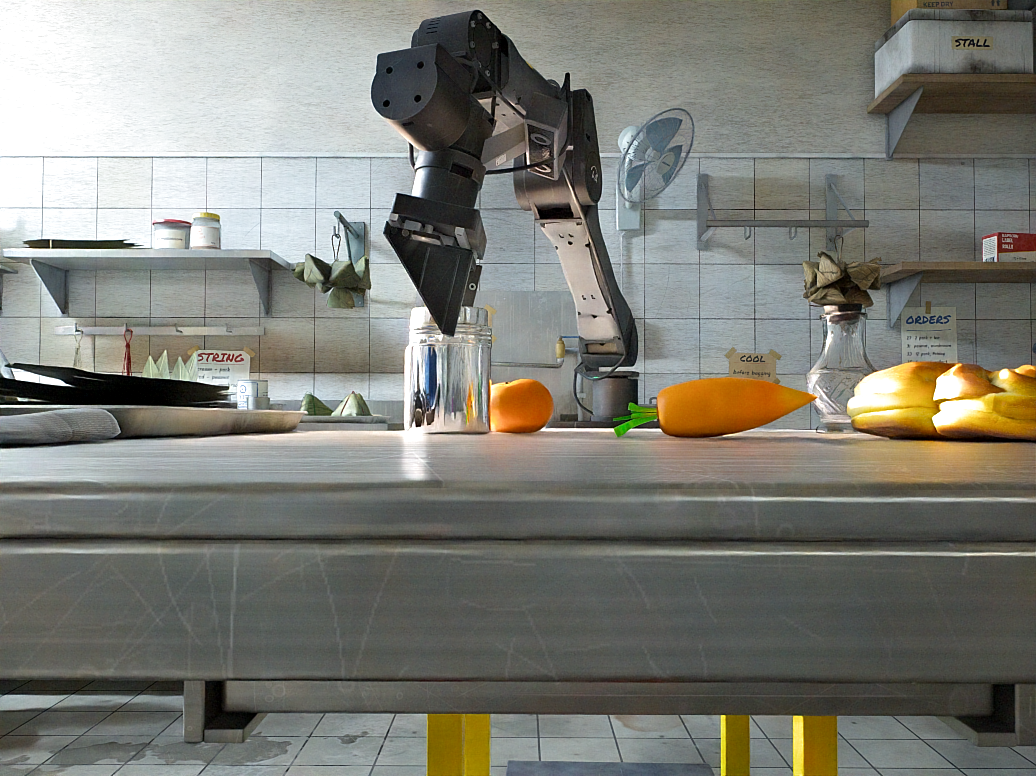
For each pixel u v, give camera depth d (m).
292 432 0.837
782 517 0.181
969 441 0.555
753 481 0.186
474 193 0.799
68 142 3.367
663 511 0.181
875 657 0.180
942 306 3.336
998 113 3.348
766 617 0.181
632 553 0.181
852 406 0.616
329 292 3.347
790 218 3.348
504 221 3.352
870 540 0.183
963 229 3.344
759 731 2.459
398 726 2.490
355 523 0.182
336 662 0.181
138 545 0.182
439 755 0.996
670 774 1.328
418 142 0.759
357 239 3.344
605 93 3.364
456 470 0.223
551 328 3.334
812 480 0.190
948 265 3.040
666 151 3.077
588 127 1.010
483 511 0.182
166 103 3.370
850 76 3.362
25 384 0.602
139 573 0.182
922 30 3.044
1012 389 0.527
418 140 0.754
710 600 0.181
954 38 3.046
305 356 3.340
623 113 3.361
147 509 0.182
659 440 0.556
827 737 0.981
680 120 3.072
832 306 0.844
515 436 0.673
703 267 3.344
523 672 0.181
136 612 0.181
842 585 0.181
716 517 0.181
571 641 0.181
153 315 3.347
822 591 0.181
